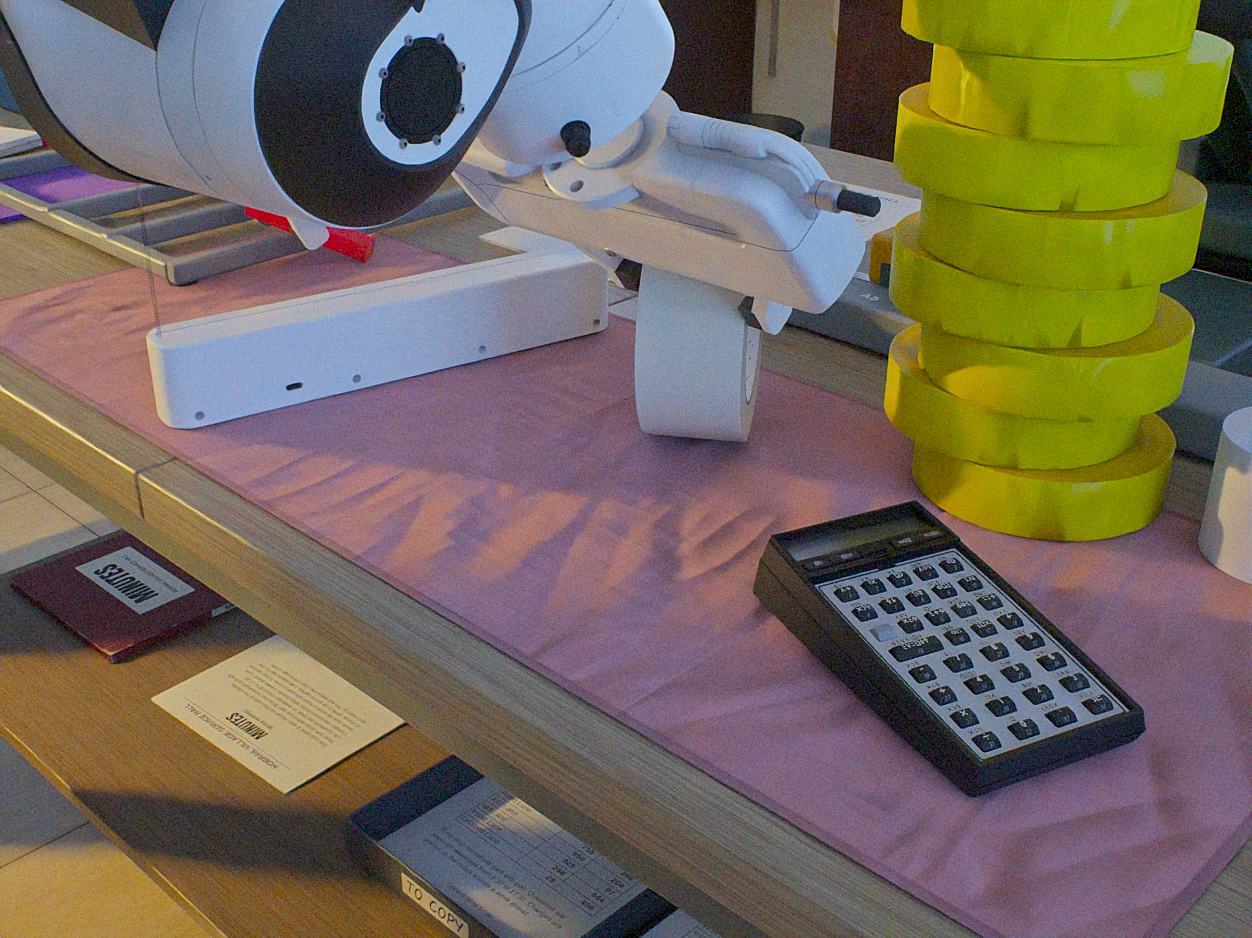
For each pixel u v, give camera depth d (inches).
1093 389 23.78
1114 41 21.47
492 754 24.56
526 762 21.06
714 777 19.48
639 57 20.88
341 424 29.39
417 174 17.75
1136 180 22.72
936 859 18.05
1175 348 24.07
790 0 144.70
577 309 33.34
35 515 87.81
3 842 61.81
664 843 19.29
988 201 22.91
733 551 24.89
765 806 18.93
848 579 22.08
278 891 45.40
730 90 149.06
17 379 31.47
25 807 63.84
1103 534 25.23
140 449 28.42
